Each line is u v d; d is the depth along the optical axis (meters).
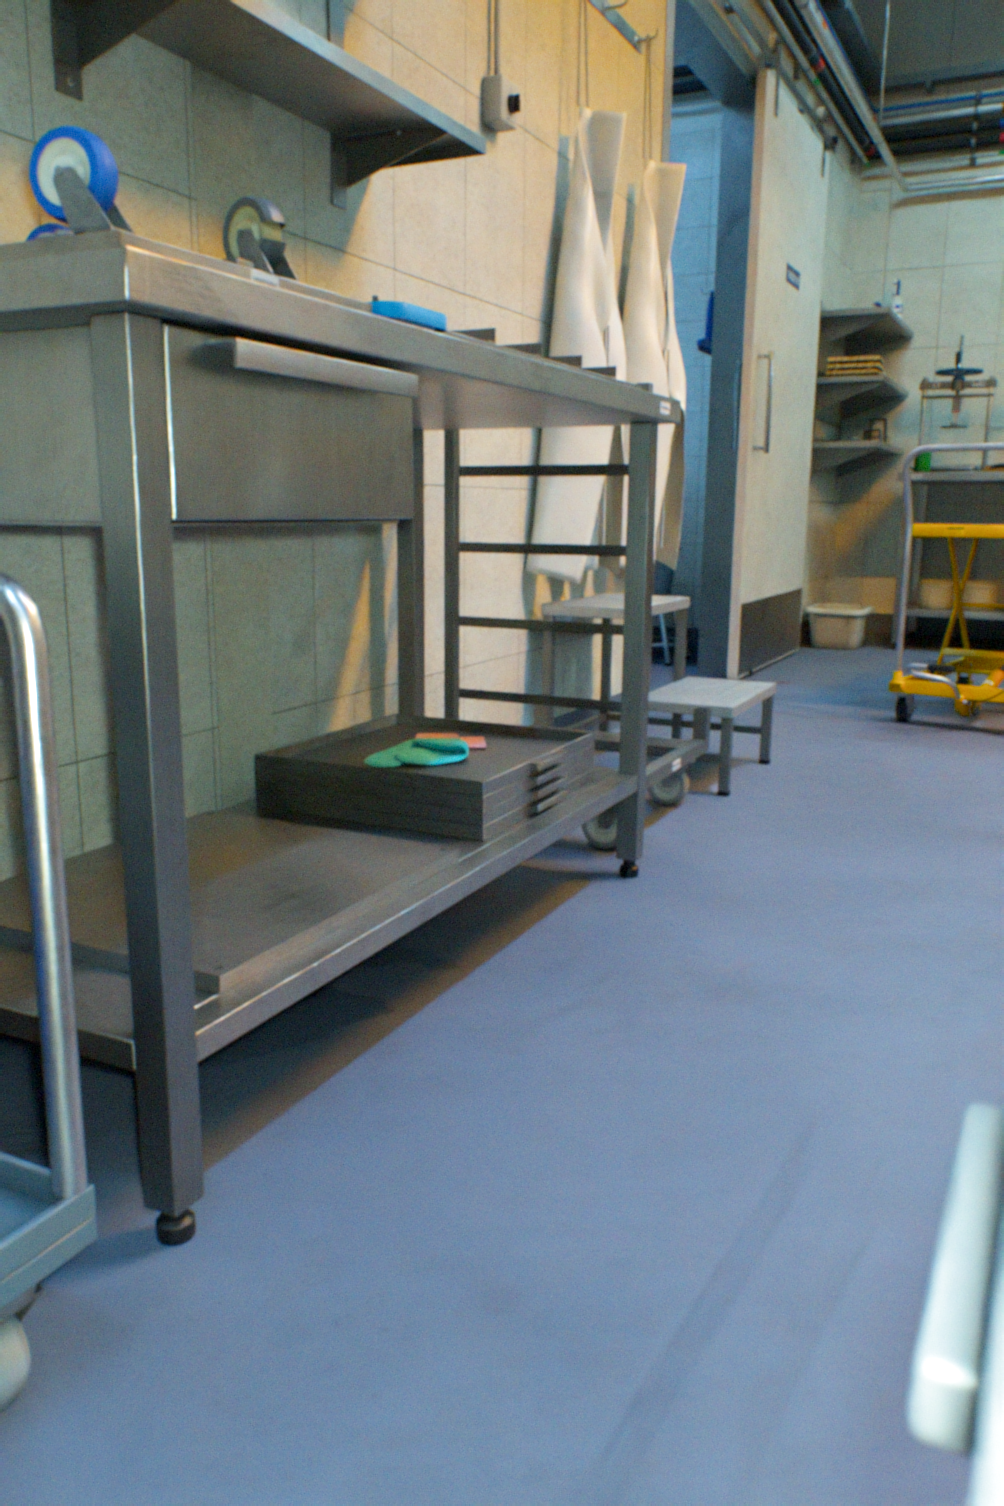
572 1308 0.996
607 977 1.701
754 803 2.720
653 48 3.301
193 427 0.976
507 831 1.733
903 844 2.394
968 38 5.766
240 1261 1.054
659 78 3.366
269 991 1.157
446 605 2.365
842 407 6.238
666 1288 1.022
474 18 2.396
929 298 6.054
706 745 2.663
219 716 1.890
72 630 1.595
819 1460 0.838
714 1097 1.356
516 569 2.837
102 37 1.469
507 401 1.629
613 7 2.950
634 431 1.997
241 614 1.915
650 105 3.197
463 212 2.435
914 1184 1.183
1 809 1.518
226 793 1.926
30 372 1.005
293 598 2.039
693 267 5.253
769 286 4.477
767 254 4.405
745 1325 0.976
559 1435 0.859
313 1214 1.125
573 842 2.390
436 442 2.430
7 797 1.525
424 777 1.708
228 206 1.789
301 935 1.263
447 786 1.693
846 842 2.405
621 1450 0.846
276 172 1.884
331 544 2.126
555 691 3.129
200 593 1.821
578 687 3.274
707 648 4.806
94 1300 1.001
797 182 4.704
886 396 6.130
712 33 3.740
